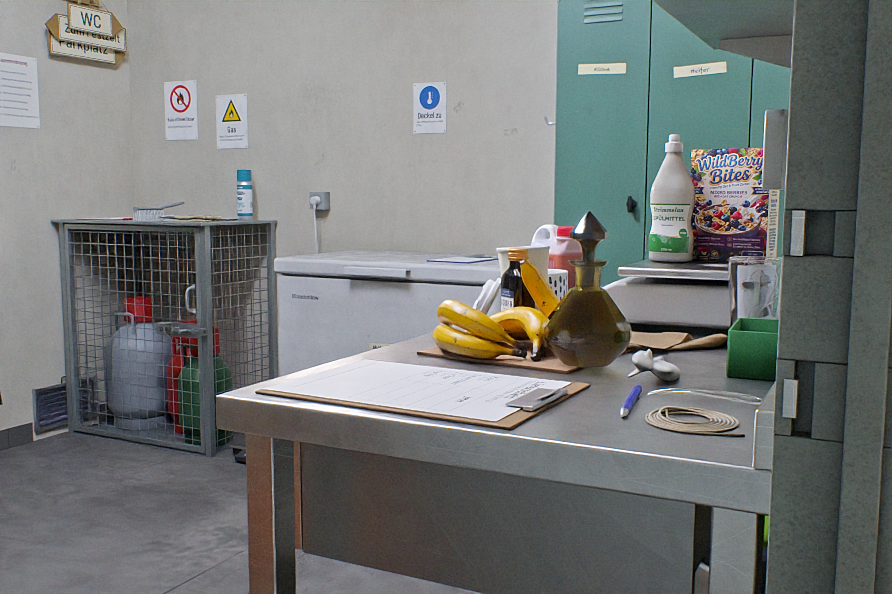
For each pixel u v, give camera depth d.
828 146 0.614
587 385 1.044
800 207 0.626
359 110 3.669
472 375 1.091
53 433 3.956
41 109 3.806
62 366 3.978
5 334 3.713
